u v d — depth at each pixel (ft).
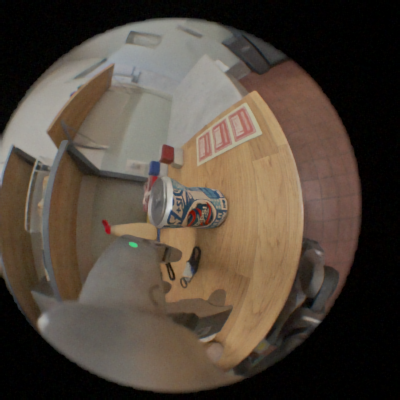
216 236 0.609
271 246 0.324
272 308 0.212
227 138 0.570
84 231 1.555
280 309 0.178
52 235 0.695
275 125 0.292
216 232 0.613
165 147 0.952
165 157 0.938
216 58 1.743
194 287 0.689
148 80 3.616
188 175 0.946
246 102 0.402
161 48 1.440
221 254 0.553
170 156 0.962
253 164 0.433
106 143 1.832
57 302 0.476
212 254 0.612
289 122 1.494
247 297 0.343
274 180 0.340
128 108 2.067
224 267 0.516
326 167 0.792
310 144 1.098
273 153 0.333
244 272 0.405
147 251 0.207
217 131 0.645
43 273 0.872
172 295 0.941
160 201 0.446
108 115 1.820
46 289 0.505
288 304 0.538
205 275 0.625
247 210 0.456
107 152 1.847
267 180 0.370
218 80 0.761
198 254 0.686
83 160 1.113
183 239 0.909
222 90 0.740
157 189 0.498
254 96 0.342
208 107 0.968
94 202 1.698
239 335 0.258
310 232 1.243
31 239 0.855
